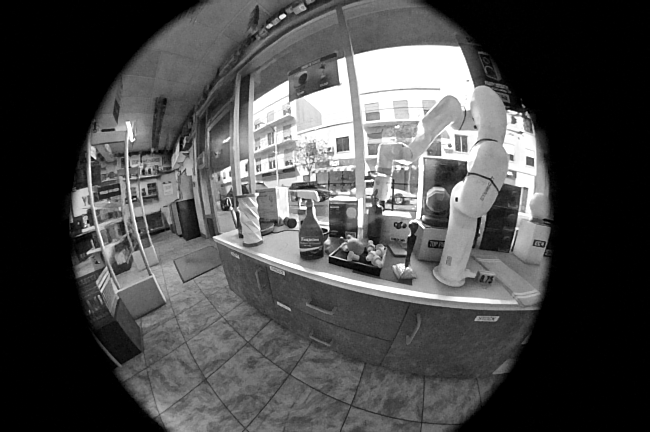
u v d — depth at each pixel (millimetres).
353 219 724
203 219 2497
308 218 538
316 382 460
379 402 322
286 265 530
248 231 704
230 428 206
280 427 254
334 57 692
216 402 296
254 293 783
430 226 438
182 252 1903
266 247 706
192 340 581
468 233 258
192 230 2604
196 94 1527
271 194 1046
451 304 250
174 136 2604
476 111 170
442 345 280
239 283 869
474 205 200
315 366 543
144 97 885
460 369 234
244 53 965
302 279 524
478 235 461
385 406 297
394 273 422
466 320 231
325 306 500
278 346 659
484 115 149
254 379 454
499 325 157
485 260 343
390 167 515
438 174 510
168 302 829
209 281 1230
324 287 478
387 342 395
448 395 219
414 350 341
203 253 1881
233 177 1601
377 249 498
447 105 238
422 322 314
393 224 653
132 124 1211
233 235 926
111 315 243
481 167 170
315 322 559
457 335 249
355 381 443
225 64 1049
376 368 485
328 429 249
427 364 317
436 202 425
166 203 3529
